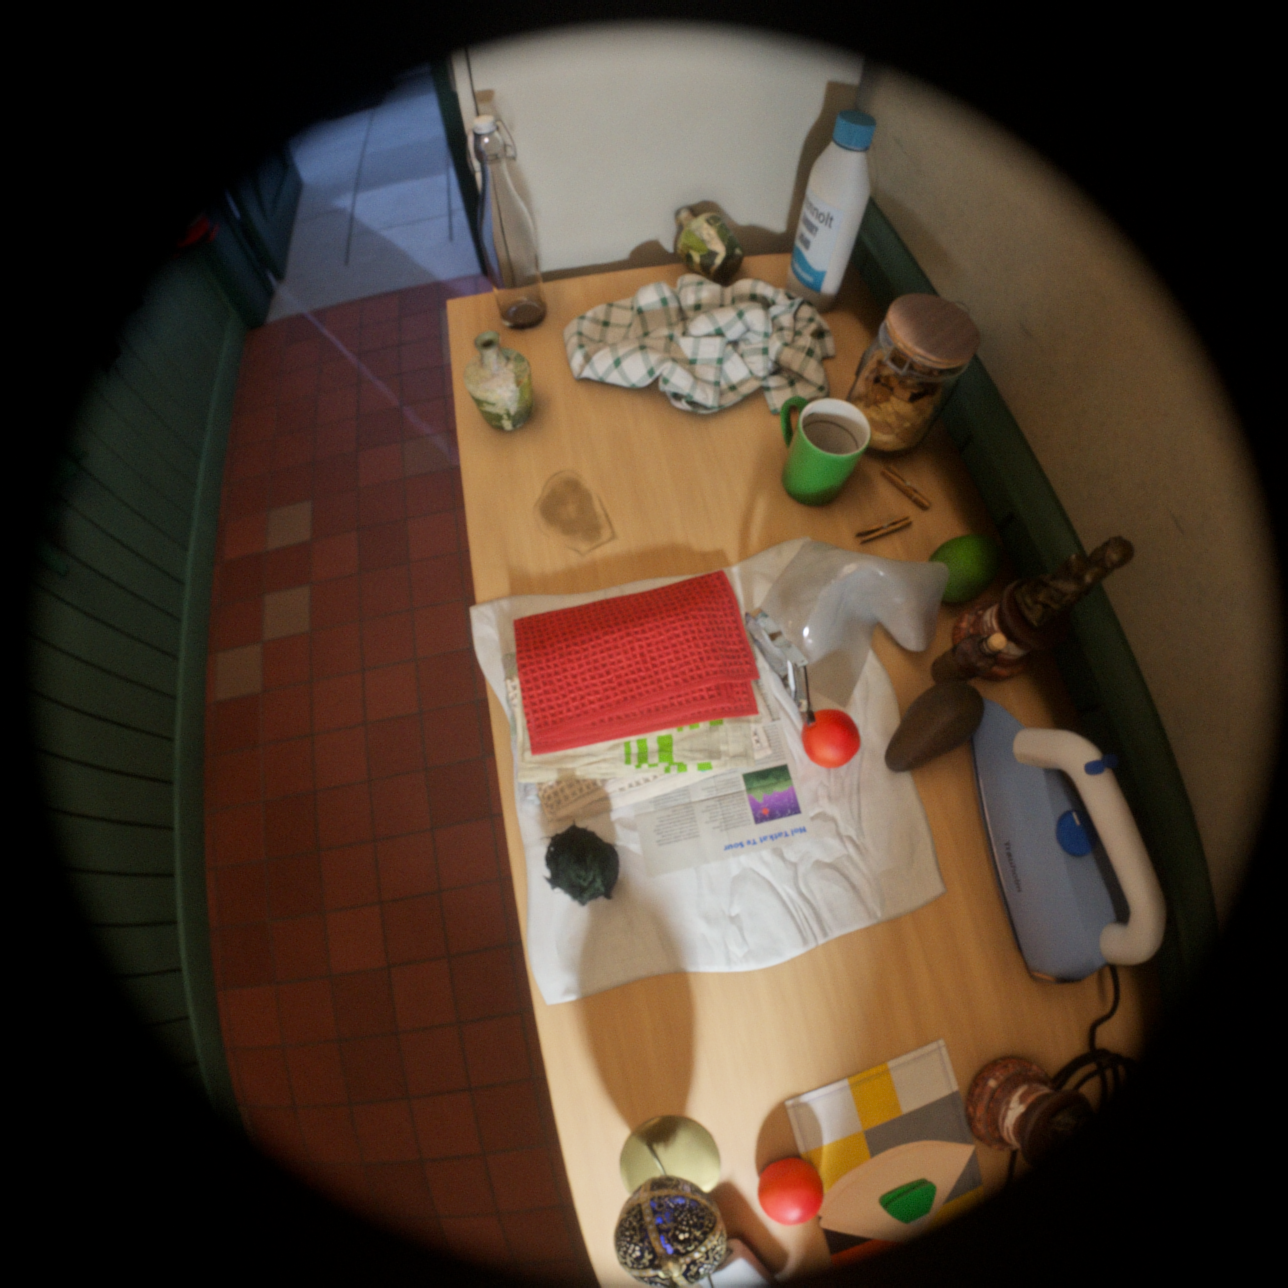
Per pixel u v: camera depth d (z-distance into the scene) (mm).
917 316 531
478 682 1506
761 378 688
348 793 1404
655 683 537
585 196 700
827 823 533
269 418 1807
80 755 1009
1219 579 383
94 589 1130
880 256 697
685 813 534
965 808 538
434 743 1450
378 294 2010
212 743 1436
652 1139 440
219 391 1744
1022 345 537
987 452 600
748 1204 422
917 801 539
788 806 537
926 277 653
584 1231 412
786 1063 463
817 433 630
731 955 493
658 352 656
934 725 507
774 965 491
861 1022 474
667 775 527
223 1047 1177
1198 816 433
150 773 1224
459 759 1438
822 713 525
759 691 574
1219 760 405
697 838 526
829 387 711
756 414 693
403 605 1579
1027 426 562
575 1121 445
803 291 738
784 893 511
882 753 555
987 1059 461
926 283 651
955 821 534
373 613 1569
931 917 505
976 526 646
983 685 581
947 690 516
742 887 513
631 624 559
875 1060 463
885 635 598
